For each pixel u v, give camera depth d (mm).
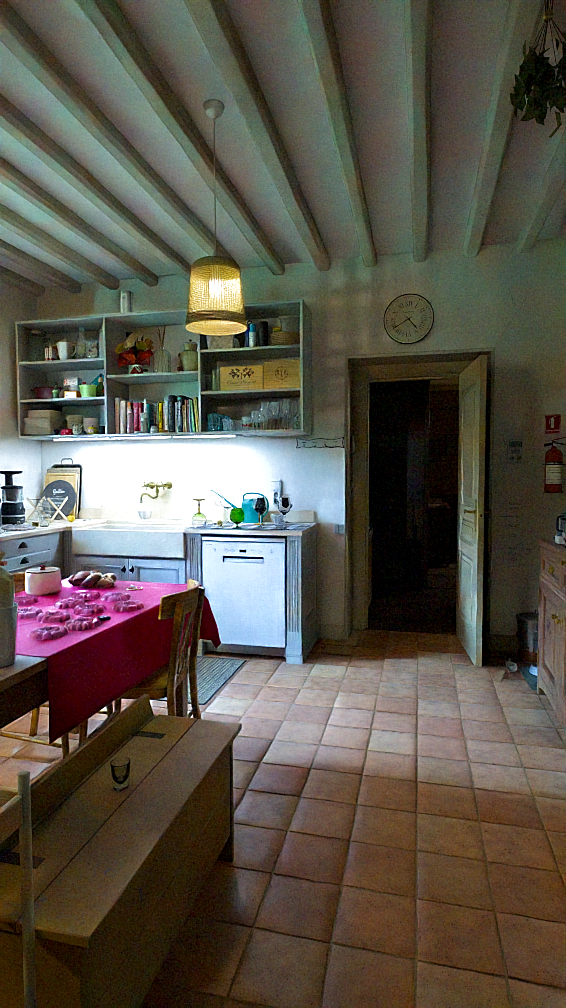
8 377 4539
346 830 2053
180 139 2581
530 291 3936
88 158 2868
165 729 1839
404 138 2708
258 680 3540
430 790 2309
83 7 1849
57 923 1048
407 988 1424
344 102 2342
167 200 3173
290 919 1646
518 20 1909
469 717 2993
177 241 3901
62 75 2215
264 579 3872
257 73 2263
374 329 4203
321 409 4330
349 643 4299
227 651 4052
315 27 1935
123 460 4753
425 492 6283
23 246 3975
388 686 3433
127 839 1287
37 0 1909
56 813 1387
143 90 2249
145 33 2055
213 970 1478
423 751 2631
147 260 4246
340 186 3160
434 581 6683
